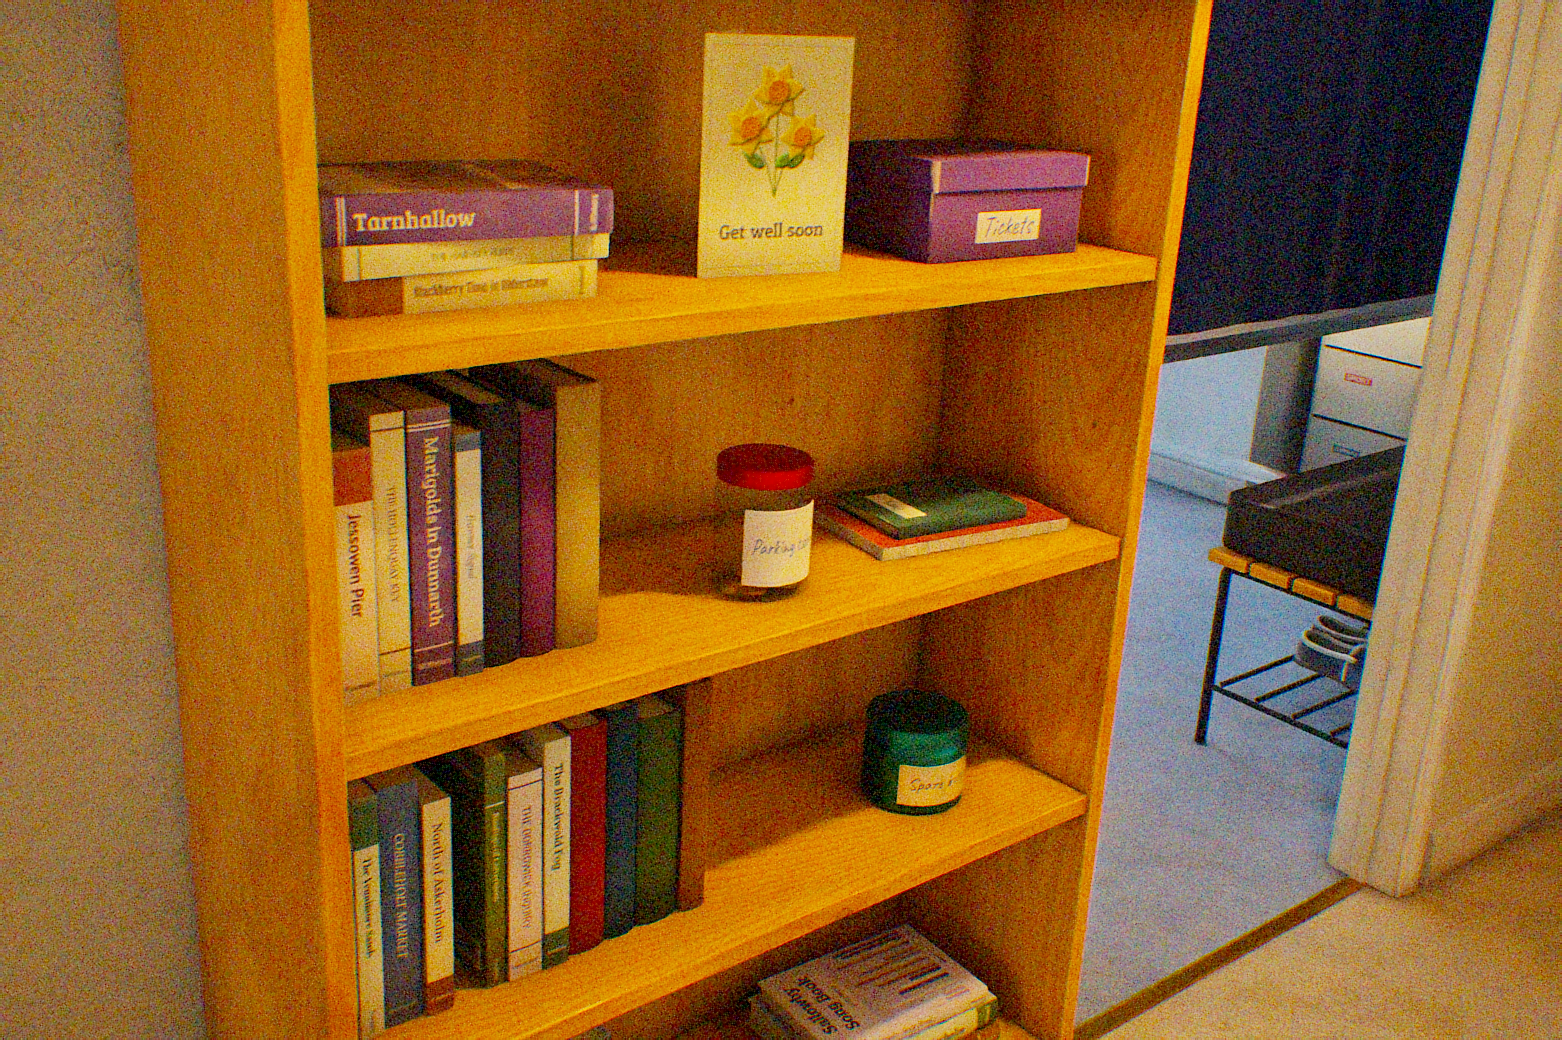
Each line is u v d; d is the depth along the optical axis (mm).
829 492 1526
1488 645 2674
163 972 1256
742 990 1669
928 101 1468
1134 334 1391
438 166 1090
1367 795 2707
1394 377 4408
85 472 1102
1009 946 1660
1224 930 2595
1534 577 2711
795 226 1194
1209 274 3090
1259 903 2677
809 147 1178
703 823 1293
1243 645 3726
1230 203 3071
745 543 1234
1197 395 4775
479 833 1164
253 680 1032
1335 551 2891
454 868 1211
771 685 1562
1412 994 2458
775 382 1449
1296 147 3148
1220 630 3145
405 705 1051
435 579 1062
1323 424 4607
